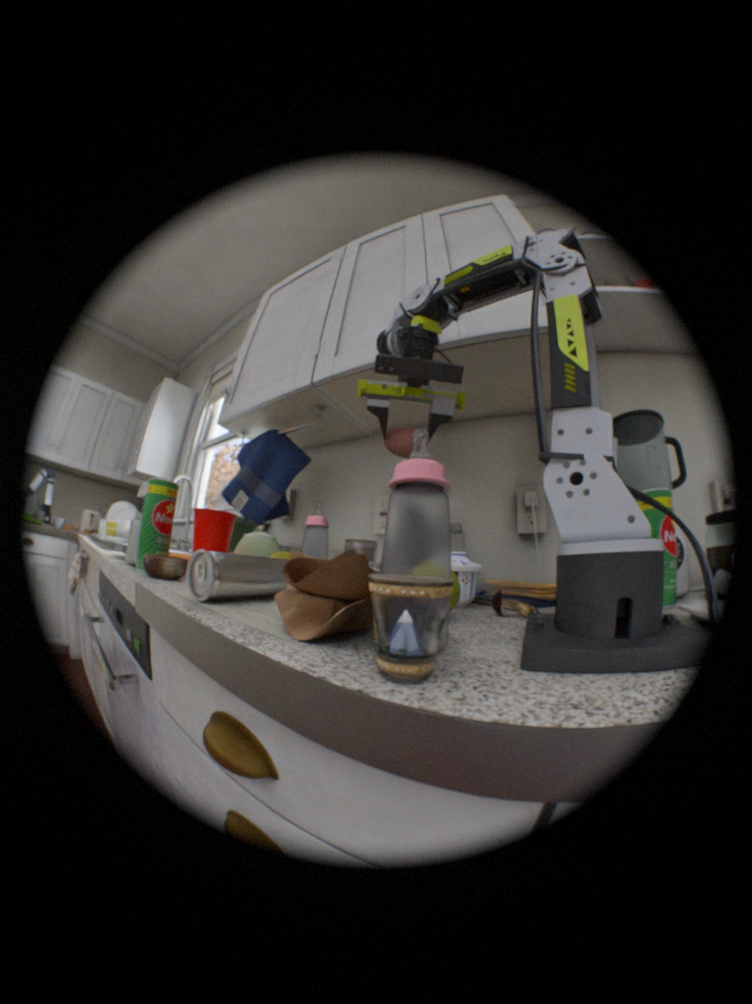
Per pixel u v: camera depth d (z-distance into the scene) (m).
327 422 0.841
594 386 0.219
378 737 0.106
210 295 1.537
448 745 0.092
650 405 0.509
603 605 0.144
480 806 0.091
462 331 0.466
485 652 0.185
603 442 0.173
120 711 0.404
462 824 0.090
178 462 1.692
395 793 0.113
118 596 0.402
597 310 0.199
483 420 0.744
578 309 0.183
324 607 0.220
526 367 0.506
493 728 0.086
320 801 0.132
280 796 0.147
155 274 1.188
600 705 0.083
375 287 0.629
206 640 0.182
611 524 0.159
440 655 0.181
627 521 0.150
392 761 0.100
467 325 0.463
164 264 1.133
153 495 0.419
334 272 0.743
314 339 0.682
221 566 0.275
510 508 0.667
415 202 0.938
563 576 0.183
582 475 0.188
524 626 0.265
